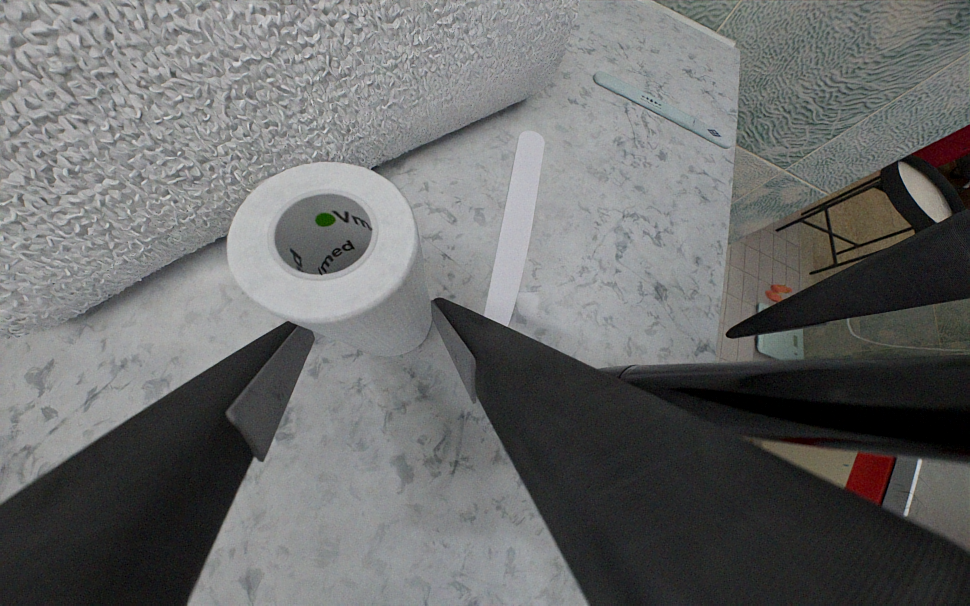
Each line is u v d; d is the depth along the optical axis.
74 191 0.070
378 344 0.082
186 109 0.074
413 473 0.111
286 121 0.091
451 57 0.108
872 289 0.105
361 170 0.060
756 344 1.227
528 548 0.110
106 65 0.060
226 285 0.120
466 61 0.112
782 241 1.435
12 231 0.067
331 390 0.115
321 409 0.113
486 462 0.116
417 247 0.058
